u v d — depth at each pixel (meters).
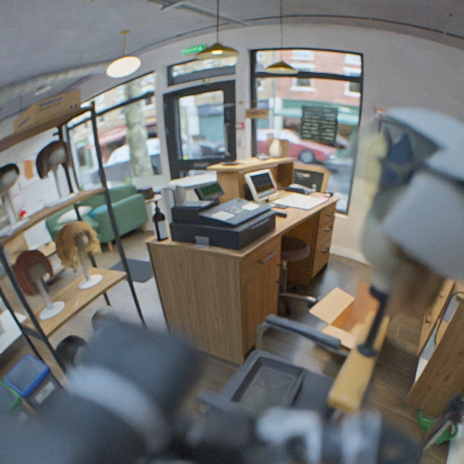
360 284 1.910
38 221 0.782
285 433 0.381
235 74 1.362
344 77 1.093
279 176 2.054
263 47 0.848
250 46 0.832
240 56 1.026
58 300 1.289
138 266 2.734
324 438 0.370
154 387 0.219
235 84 1.469
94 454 0.147
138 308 1.607
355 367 0.727
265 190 1.608
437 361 1.386
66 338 1.418
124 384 0.212
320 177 2.242
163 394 0.223
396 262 0.482
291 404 1.108
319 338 1.072
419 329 2.160
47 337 1.142
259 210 1.289
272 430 0.380
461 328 1.168
